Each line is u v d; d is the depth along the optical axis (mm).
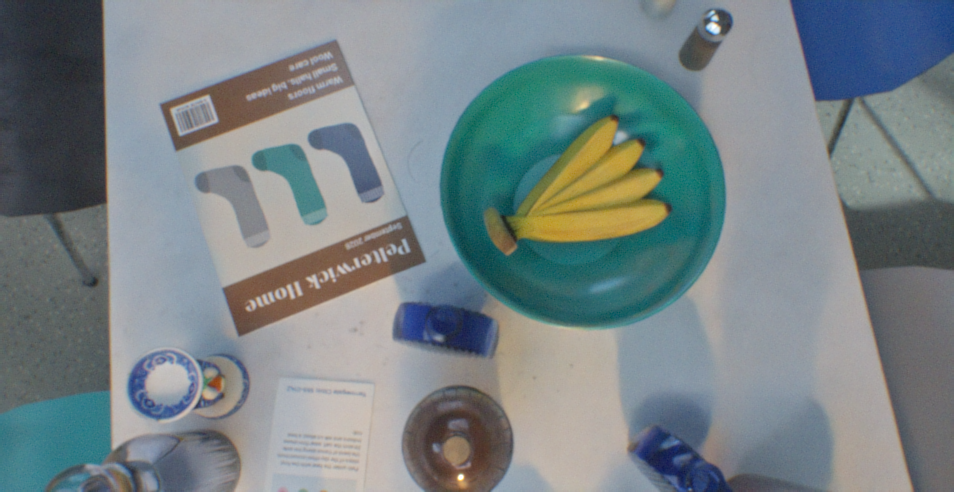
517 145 749
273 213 747
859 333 732
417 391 714
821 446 707
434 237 749
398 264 737
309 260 737
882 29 1135
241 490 692
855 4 1148
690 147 709
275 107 773
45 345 1451
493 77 789
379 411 710
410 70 790
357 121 771
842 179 1548
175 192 756
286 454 697
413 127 775
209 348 721
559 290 713
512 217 692
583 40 800
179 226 748
